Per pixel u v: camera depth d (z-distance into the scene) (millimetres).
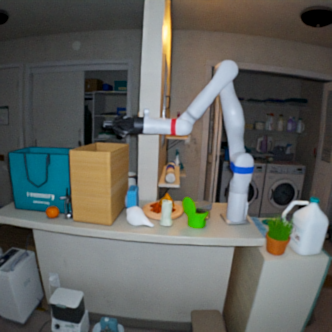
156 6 1125
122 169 1132
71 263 1320
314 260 906
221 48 2484
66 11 1935
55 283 1353
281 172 3026
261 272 933
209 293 1312
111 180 973
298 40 2363
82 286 1351
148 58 1182
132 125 958
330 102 2420
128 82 2593
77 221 1006
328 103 2474
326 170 2494
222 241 926
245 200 1053
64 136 2797
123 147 1126
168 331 1362
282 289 941
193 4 1823
